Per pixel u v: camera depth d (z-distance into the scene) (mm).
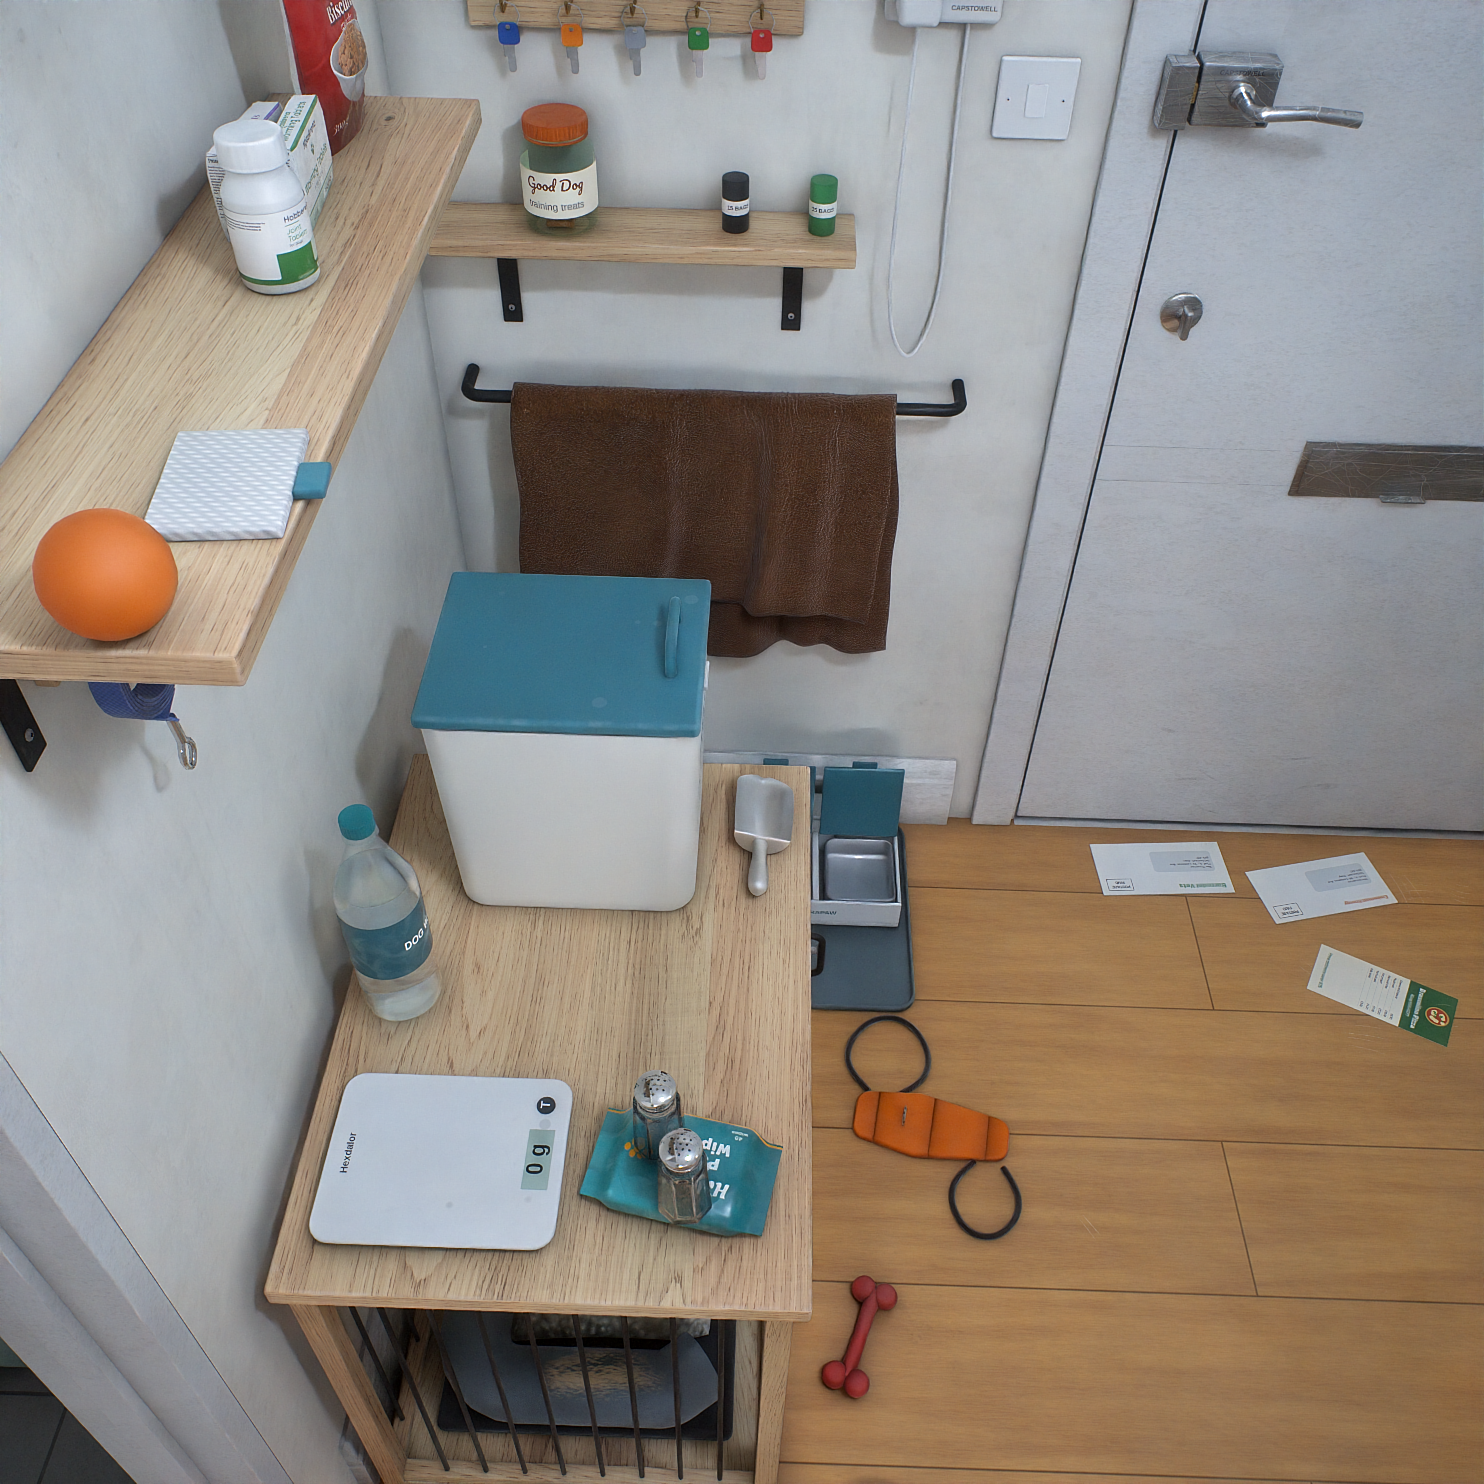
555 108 1520
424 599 1771
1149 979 2150
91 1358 1031
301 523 760
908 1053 2047
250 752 1182
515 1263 1219
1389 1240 1857
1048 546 1945
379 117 1142
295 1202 1255
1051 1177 1912
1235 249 1646
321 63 1039
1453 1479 1647
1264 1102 2001
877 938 2190
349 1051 1367
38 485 767
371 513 1521
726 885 1524
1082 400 1778
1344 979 2156
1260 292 1683
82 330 871
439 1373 1678
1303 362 1749
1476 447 1827
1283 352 1740
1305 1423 1689
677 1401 1408
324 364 864
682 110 1548
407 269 963
